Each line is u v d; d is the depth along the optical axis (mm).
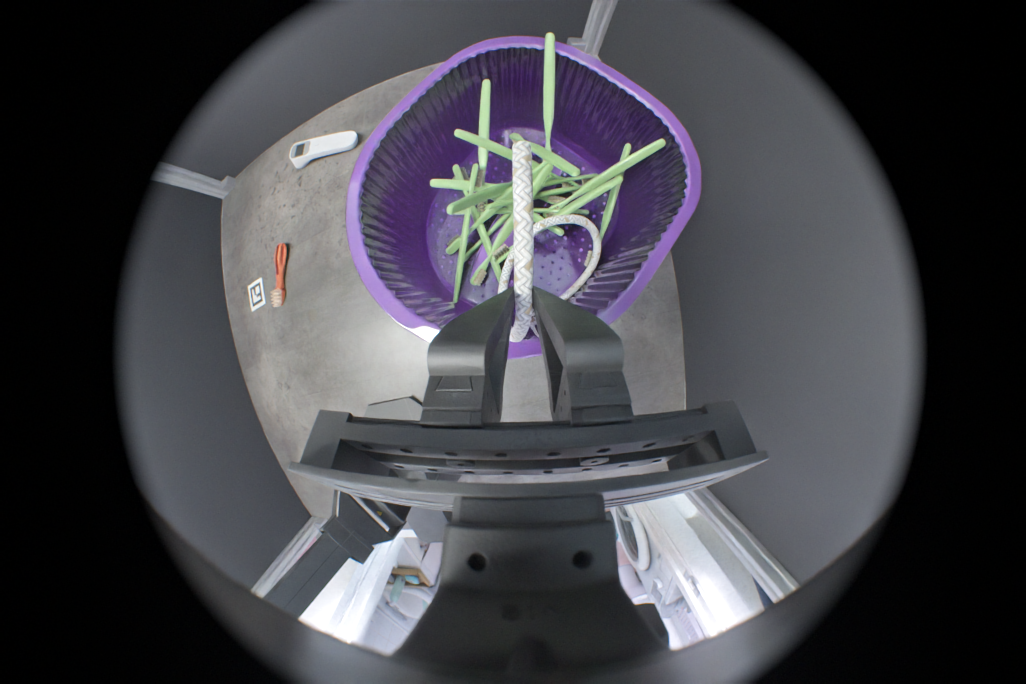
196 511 149
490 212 272
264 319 336
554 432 65
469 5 147
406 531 434
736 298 232
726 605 222
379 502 251
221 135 146
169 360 172
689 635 628
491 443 63
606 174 237
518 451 63
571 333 79
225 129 143
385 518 256
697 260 285
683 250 308
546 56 153
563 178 276
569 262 323
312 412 373
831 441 114
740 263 211
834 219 84
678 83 166
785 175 113
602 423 66
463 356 74
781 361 179
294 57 116
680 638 951
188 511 133
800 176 99
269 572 231
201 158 147
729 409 64
